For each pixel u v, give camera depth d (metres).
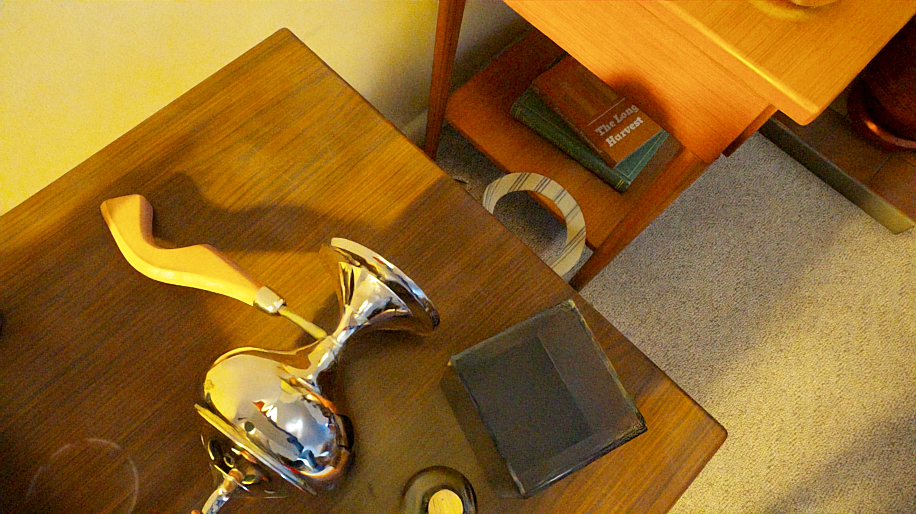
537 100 0.882
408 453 0.363
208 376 0.289
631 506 0.358
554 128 0.867
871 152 1.081
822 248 1.056
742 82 0.472
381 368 0.381
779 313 1.008
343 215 0.418
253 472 0.281
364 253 0.317
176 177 0.423
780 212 1.078
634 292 1.009
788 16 0.452
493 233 0.419
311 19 0.633
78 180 0.418
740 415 0.942
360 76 0.789
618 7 0.513
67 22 0.437
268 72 0.459
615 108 0.860
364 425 0.368
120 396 0.367
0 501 0.343
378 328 0.344
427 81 0.947
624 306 0.999
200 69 0.567
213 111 0.444
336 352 0.327
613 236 0.753
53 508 0.343
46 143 0.499
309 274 0.402
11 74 0.434
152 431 0.361
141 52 0.503
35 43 0.431
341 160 0.434
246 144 0.435
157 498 0.347
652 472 0.366
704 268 1.031
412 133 1.018
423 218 0.421
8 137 0.469
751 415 0.943
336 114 0.448
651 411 0.379
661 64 0.519
